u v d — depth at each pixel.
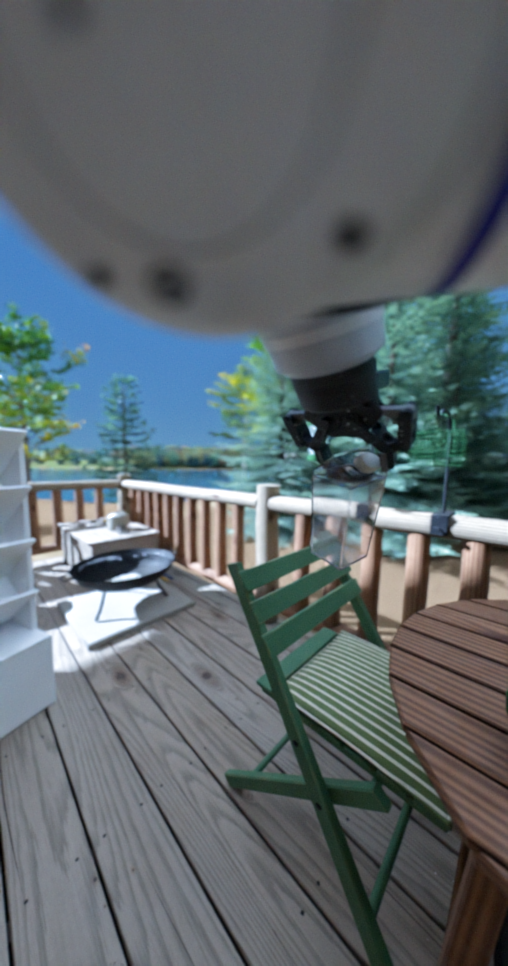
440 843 0.655
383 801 0.471
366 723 0.561
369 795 0.480
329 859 0.627
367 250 0.056
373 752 0.512
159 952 0.506
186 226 0.055
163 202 0.053
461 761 0.325
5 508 0.967
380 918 0.546
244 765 0.822
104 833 0.668
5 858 0.625
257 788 0.685
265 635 0.598
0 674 0.881
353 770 0.813
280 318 0.069
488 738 0.346
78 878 0.596
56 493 2.493
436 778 0.302
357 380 0.231
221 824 0.687
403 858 0.630
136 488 2.629
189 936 0.524
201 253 0.058
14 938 0.520
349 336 0.196
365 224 0.054
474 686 0.428
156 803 0.737
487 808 0.275
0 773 0.796
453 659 0.487
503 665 0.480
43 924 0.536
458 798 0.283
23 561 1.019
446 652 0.505
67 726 0.939
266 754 0.855
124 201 0.054
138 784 0.771
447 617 0.622
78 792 0.751
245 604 0.632
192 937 0.522
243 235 0.055
